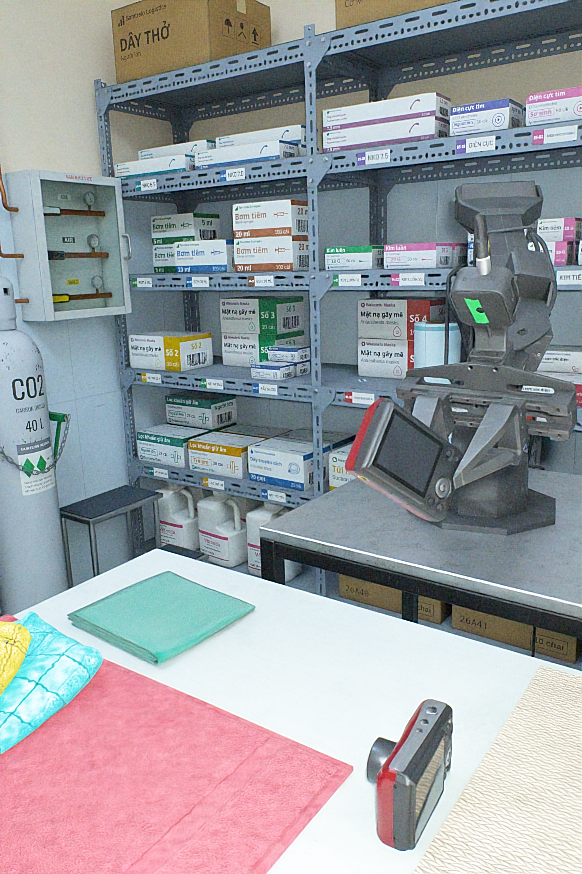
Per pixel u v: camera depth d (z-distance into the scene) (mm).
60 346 2604
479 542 902
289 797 514
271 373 2380
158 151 2622
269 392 2383
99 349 2754
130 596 814
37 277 2364
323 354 2783
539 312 677
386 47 2147
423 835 482
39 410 2248
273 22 2604
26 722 586
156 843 477
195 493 3011
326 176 2205
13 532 2268
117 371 2841
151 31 2416
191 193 2967
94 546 2536
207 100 2770
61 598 845
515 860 456
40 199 2307
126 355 2816
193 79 2292
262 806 507
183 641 718
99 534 2860
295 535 944
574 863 453
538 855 459
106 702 633
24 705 595
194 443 2659
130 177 2564
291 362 2445
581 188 2125
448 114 1956
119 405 2870
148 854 468
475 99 2249
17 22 2325
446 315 961
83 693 647
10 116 2342
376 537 929
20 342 2187
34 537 2292
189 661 703
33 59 2387
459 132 1854
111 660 709
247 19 2419
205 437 2707
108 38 2626
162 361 2672
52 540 2344
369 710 618
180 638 722
